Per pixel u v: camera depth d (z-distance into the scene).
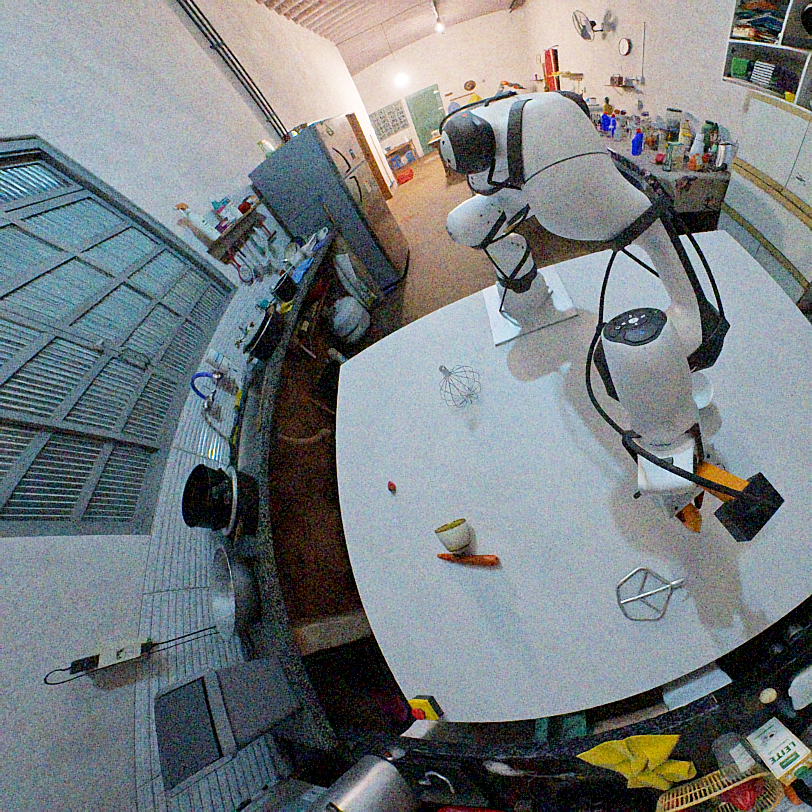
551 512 0.619
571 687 0.460
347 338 1.674
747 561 0.569
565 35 1.494
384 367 0.771
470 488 0.636
